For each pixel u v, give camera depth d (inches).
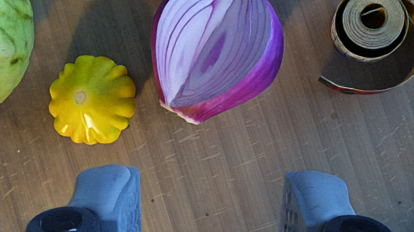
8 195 12.52
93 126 11.34
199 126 11.96
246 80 9.61
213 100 9.86
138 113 12.15
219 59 10.05
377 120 11.46
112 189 4.04
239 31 10.01
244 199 11.79
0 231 12.53
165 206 12.02
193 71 10.30
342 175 11.53
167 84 10.20
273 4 11.80
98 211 3.73
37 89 12.48
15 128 12.53
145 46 12.17
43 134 12.44
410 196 11.33
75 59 12.38
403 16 10.70
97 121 11.29
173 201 12.00
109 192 3.99
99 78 11.30
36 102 12.48
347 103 11.55
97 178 4.17
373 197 11.43
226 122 11.88
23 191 12.48
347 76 11.56
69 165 12.34
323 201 3.98
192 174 11.96
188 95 10.15
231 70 9.79
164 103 10.32
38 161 12.44
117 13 12.27
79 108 11.11
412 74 10.80
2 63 10.27
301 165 11.65
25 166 12.48
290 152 11.68
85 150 12.30
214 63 10.09
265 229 11.72
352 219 3.71
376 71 11.48
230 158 11.85
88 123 11.30
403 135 11.38
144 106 12.14
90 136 11.53
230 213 11.83
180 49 10.09
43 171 12.42
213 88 9.89
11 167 12.53
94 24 12.34
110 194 3.97
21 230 12.46
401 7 10.71
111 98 11.28
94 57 11.73
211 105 10.00
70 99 11.15
